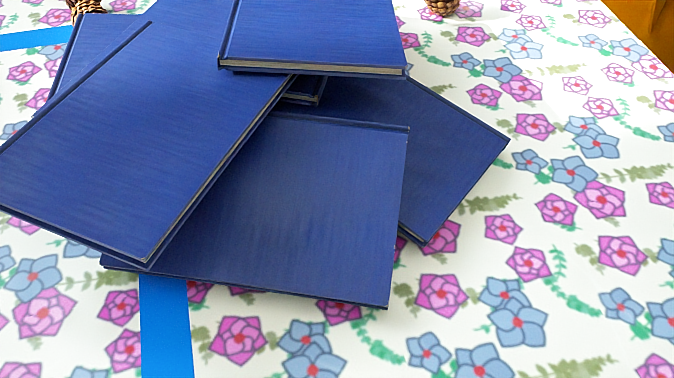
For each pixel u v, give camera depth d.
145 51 0.424
